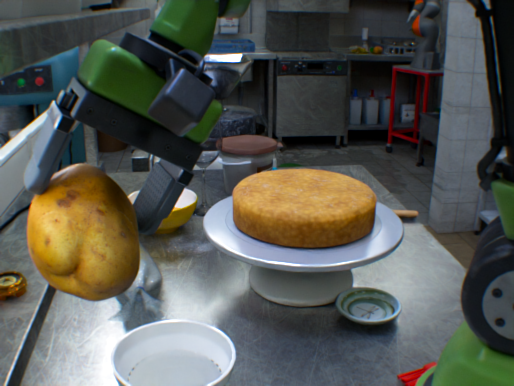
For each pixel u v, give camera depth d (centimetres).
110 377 62.7
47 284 83.9
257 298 81.4
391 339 70.9
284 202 75.1
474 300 29.4
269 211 73.1
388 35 537.8
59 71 155.0
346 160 463.0
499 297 28.5
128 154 476.9
